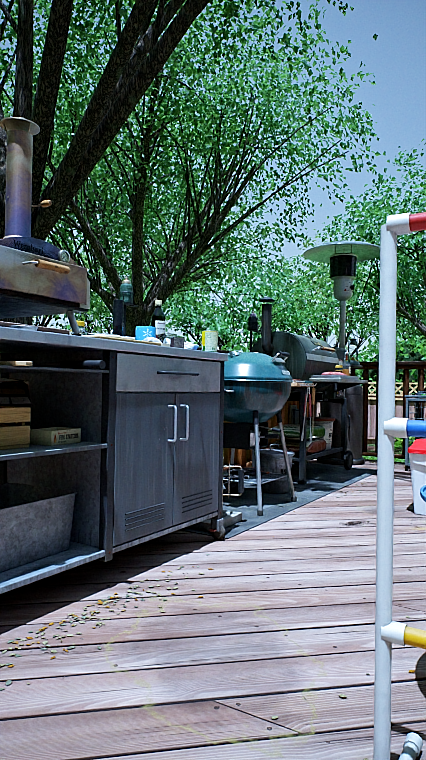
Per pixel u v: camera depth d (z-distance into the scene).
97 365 1.777
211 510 2.518
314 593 1.939
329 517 3.094
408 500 3.610
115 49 5.299
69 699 1.259
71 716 1.195
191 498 2.379
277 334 4.211
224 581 2.047
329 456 5.311
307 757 1.075
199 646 1.528
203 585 2.002
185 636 1.590
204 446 2.464
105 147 6.117
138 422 2.072
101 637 1.572
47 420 2.118
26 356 2.189
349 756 1.081
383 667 0.882
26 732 1.138
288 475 3.484
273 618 1.723
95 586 1.973
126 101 5.858
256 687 1.323
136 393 2.065
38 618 1.693
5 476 2.232
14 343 1.702
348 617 1.740
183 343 2.360
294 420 5.330
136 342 2.079
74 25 9.391
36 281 1.661
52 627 1.631
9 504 2.097
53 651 1.482
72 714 1.203
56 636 1.573
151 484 2.142
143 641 1.553
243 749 1.096
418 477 3.199
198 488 2.425
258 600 1.867
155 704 1.252
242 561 2.282
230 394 3.177
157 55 5.659
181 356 2.282
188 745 1.106
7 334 1.555
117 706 1.236
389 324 0.889
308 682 1.350
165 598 1.870
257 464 3.147
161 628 1.638
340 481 4.289
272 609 1.793
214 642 1.554
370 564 2.272
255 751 1.090
